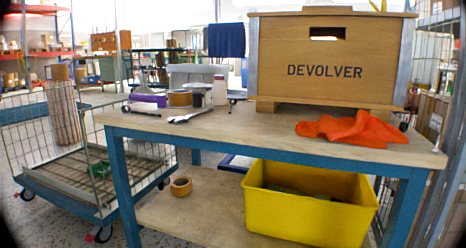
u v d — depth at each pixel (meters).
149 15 10.540
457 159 0.463
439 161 0.395
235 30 2.394
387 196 1.302
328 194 0.965
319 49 0.624
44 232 0.946
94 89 5.779
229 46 2.462
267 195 0.716
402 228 0.471
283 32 0.644
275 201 0.713
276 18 0.640
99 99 4.354
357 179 0.885
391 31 0.550
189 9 9.891
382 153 0.430
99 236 0.901
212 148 0.583
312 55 0.634
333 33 0.877
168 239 0.990
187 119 0.596
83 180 1.135
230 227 0.813
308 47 0.632
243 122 0.608
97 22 9.541
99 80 5.356
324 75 0.637
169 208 0.911
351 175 0.917
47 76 7.736
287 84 0.678
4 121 2.137
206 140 0.583
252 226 0.779
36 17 6.946
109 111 0.717
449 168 0.490
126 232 0.815
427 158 0.402
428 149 0.425
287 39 0.645
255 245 0.730
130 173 1.220
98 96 4.700
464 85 0.437
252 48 0.680
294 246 0.724
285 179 1.017
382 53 0.572
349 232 0.661
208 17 9.621
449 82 5.899
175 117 0.602
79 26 8.728
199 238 0.757
